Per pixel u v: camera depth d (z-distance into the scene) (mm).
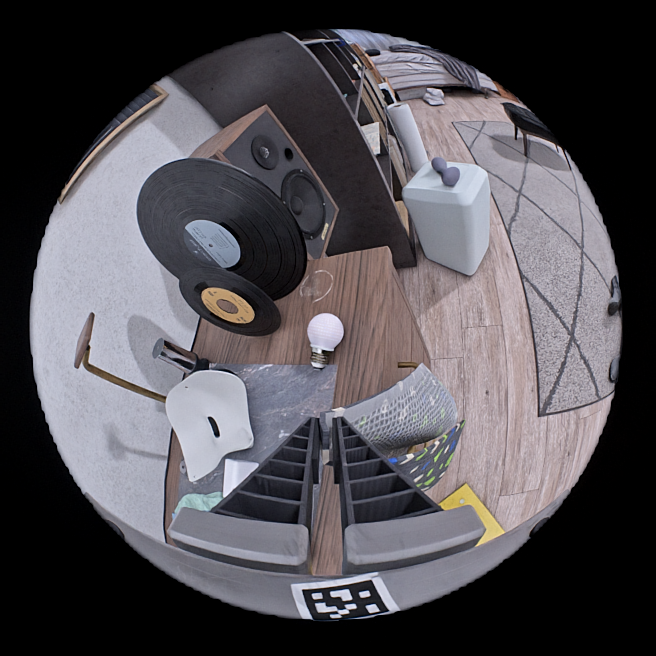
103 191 371
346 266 440
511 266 989
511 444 721
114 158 370
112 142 339
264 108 423
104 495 299
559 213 917
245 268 406
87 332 214
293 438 96
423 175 853
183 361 439
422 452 165
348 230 1079
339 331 356
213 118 647
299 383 384
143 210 321
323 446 101
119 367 433
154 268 526
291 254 363
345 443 94
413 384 221
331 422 120
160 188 284
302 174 554
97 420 359
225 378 361
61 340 304
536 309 859
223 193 287
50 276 269
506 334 899
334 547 253
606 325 612
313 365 366
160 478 464
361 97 814
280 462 76
